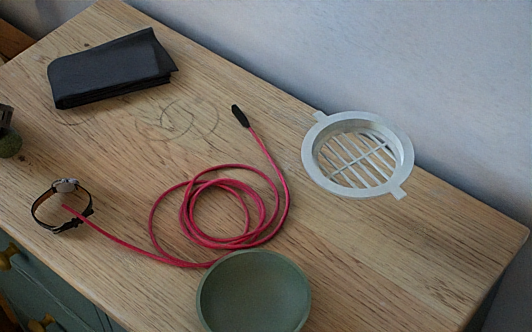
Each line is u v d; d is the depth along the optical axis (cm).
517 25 68.8
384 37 81.0
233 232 81.7
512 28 69.3
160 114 93.3
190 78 97.3
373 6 79.2
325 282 77.5
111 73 95.5
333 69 90.1
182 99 94.9
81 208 84.2
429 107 83.3
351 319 74.8
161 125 92.1
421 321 74.5
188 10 102.5
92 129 91.9
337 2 82.4
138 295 77.0
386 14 78.7
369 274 78.0
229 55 102.9
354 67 87.4
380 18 79.6
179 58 99.8
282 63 96.1
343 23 83.9
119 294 77.1
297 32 90.2
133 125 92.2
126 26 104.1
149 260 79.7
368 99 89.3
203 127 91.7
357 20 82.1
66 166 88.2
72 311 94.0
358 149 82.0
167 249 80.5
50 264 80.2
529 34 68.5
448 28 74.4
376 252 79.7
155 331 74.4
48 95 95.8
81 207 84.3
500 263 78.6
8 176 87.4
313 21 87.0
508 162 80.6
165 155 89.0
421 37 77.5
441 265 78.6
